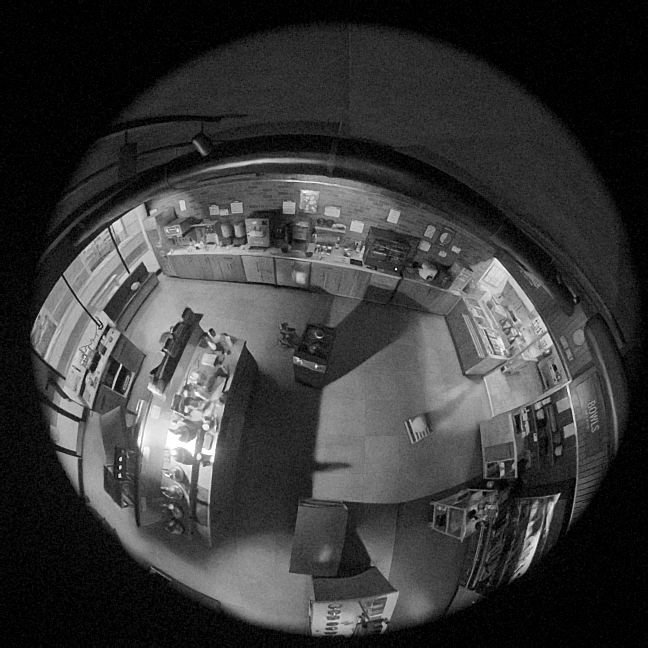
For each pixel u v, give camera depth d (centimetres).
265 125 53.2
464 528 72.3
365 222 315.0
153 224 204.6
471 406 280.0
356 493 173.9
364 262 331.0
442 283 351.2
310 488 171.4
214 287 352.1
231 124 37.7
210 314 306.5
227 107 17.7
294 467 187.0
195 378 151.5
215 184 224.7
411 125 22.0
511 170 21.9
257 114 32.5
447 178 60.7
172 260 295.2
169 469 74.2
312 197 275.8
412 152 81.2
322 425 231.9
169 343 113.1
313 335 218.7
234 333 293.6
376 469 199.7
